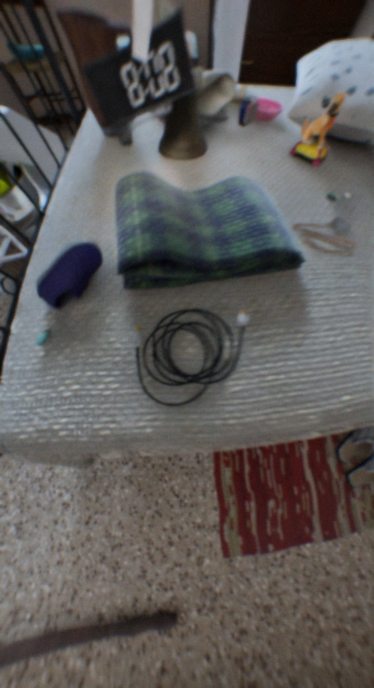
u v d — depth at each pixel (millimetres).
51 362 247
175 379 229
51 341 249
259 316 268
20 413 225
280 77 1153
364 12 959
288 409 218
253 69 1115
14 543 561
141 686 448
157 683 449
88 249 241
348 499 598
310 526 575
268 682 448
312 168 398
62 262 230
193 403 220
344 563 534
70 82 1333
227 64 452
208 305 274
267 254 236
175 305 266
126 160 408
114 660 464
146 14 195
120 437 210
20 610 500
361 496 599
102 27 275
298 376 232
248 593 516
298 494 612
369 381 227
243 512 598
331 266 288
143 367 236
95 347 254
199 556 557
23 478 635
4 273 362
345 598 501
